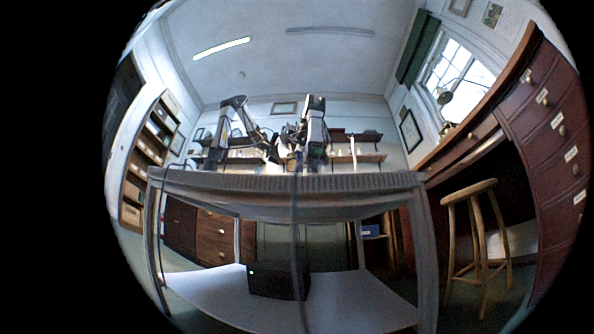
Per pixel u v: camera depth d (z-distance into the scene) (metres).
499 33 0.434
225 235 0.982
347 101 2.729
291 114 2.430
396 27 1.583
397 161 2.198
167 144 1.172
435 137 1.531
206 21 0.874
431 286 0.250
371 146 2.279
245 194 0.324
